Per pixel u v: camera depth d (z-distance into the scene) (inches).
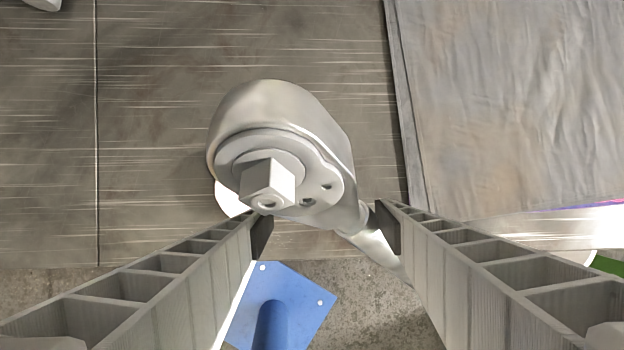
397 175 13.34
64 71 12.51
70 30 12.54
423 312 48.75
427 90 13.22
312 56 13.15
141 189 12.66
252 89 2.94
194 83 12.83
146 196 12.67
